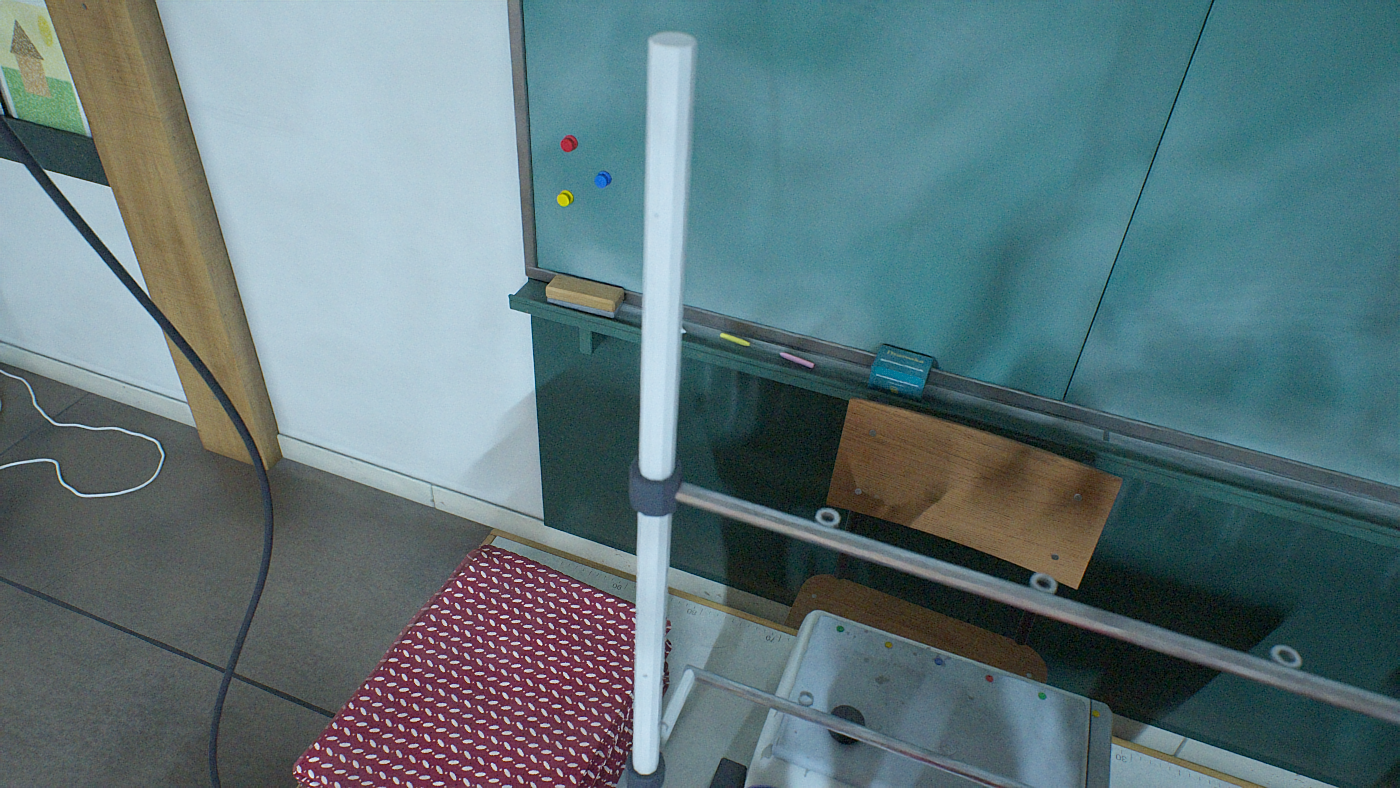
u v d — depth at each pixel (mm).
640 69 1444
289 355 2184
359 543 2206
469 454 2155
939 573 359
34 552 2136
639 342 1643
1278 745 1761
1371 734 1669
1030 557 1436
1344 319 1284
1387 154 1156
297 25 1650
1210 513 1532
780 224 1510
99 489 2295
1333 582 1523
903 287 1495
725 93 1417
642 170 1544
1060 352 1462
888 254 1472
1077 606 349
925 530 1495
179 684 1896
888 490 1484
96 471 2342
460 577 1040
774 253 1544
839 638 754
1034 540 1421
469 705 924
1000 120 1297
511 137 1623
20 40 1877
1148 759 1042
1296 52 1129
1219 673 1714
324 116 1744
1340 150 1171
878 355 1532
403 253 1870
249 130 1830
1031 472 1378
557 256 1709
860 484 1494
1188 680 1749
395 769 870
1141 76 1204
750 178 1483
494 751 888
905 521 1500
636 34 1414
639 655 456
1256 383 1379
